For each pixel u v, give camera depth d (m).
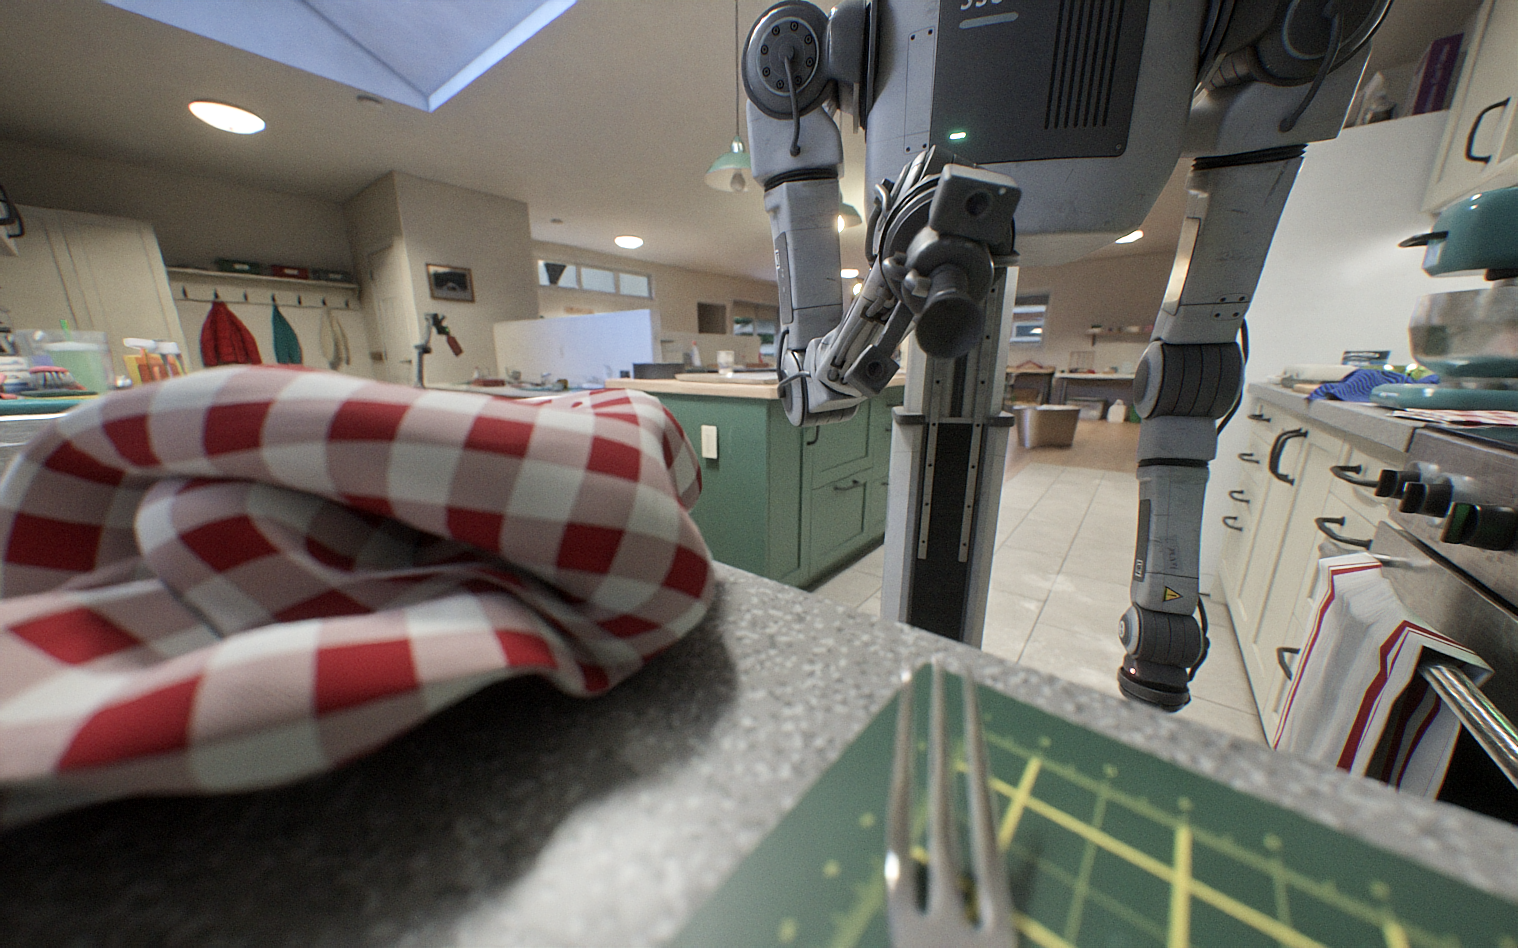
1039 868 0.088
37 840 0.095
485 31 2.665
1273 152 0.464
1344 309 1.751
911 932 0.075
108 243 3.802
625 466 0.143
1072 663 1.671
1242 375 0.544
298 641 0.091
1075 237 0.478
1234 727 1.381
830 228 0.552
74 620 0.098
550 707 0.131
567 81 2.951
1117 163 0.449
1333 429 1.100
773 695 0.136
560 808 0.102
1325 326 1.786
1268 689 1.188
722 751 0.117
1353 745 0.519
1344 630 0.562
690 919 0.080
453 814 0.101
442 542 0.155
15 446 0.524
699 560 0.147
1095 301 8.351
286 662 0.087
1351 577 0.595
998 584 2.253
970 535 0.745
